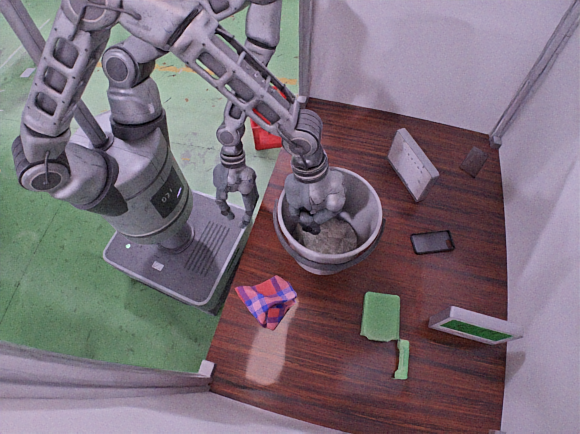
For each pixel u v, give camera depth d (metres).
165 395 0.557
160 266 1.484
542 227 0.842
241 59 0.537
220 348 0.913
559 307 0.686
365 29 1.065
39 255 1.831
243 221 1.175
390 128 1.309
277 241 1.076
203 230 1.571
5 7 0.532
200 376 0.771
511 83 1.050
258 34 0.752
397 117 1.339
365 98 1.333
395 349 0.893
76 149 0.809
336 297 0.977
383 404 0.820
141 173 0.928
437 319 0.857
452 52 1.034
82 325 1.618
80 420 0.251
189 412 0.482
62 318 1.635
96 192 0.849
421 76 1.159
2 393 0.210
